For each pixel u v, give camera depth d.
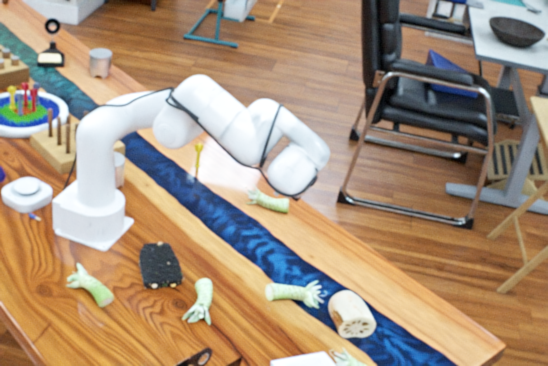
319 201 3.326
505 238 3.279
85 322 1.434
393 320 1.564
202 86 1.382
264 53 4.652
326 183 3.461
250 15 5.197
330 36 5.059
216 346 1.432
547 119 2.798
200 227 1.747
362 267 1.703
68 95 2.208
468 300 2.879
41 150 1.900
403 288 1.658
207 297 1.508
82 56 2.452
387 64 3.054
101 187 1.591
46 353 1.351
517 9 3.684
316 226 1.814
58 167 1.848
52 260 1.573
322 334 1.500
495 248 3.203
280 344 1.461
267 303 1.557
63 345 1.375
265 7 5.379
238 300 1.552
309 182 1.395
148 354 1.389
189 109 1.390
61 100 2.131
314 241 1.762
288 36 4.952
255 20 5.125
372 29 2.982
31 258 1.568
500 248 3.208
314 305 1.556
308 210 1.867
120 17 4.859
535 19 3.589
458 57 5.075
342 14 5.479
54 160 1.855
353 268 1.695
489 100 2.981
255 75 4.357
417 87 3.231
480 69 3.549
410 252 3.096
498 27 3.278
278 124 1.377
